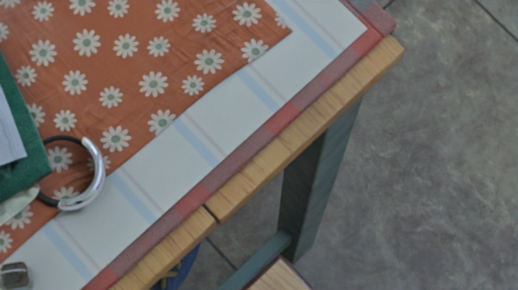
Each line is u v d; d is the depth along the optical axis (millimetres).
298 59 721
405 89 1571
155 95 712
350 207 1516
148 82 715
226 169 700
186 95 712
